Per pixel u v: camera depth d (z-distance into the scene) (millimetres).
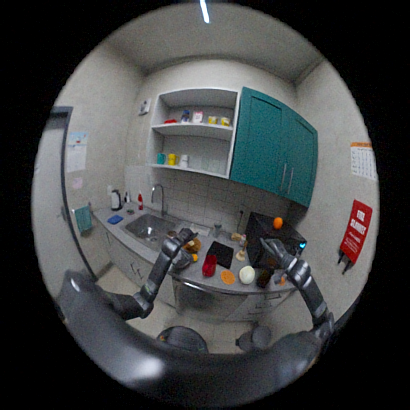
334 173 205
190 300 543
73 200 305
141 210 1034
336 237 167
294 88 345
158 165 693
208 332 607
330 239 221
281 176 494
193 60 496
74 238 295
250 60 368
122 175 1064
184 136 819
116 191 818
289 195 510
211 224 1020
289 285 395
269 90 501
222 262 587
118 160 918
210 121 620
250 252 662
